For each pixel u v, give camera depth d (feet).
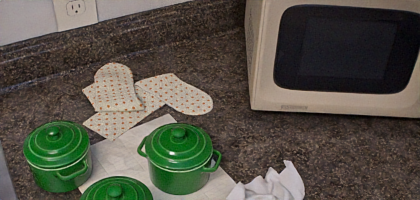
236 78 3.313
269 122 3.017
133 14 3.333
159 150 2.518
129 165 2.764
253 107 2.957
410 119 3.050
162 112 3.074
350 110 2.932
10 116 3.050
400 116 2.940
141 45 3.466
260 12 2.562
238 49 3.548
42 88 3.238
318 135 2.942
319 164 2.780
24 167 2.756
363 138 2.927
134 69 3.378
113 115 3.033
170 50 3.534
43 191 2.638
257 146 2.875
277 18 2.582
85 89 3.172
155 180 2.602
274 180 2.583
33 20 3.065
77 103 3.133
